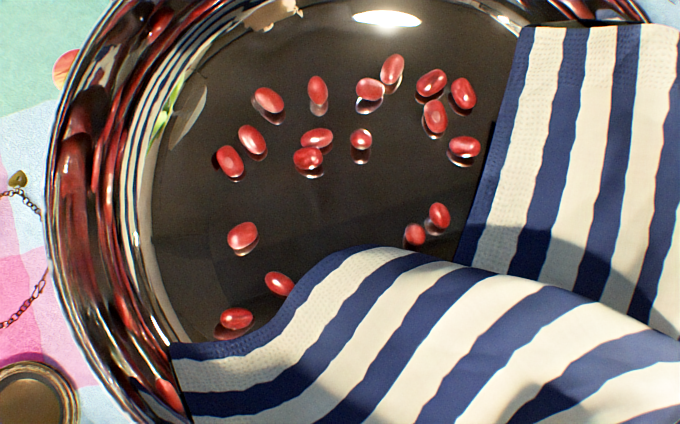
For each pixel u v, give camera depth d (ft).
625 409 0.893
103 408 1.167
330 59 1.295
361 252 1.166
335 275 1.154
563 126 1.154
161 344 1.119
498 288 0.986
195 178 1.242
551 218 1.148
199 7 1.194
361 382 1.061
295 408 1.092
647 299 0.981
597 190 1.106
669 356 0.877
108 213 1.139
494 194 1.198
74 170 1.063
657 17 1.319
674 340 0.879
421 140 1.263
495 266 1.165
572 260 1.112
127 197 1.174
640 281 1.010
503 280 0.989
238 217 1.237
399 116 1.274
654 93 1.015
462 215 1.230
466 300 1.001
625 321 0.898
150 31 1.148
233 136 1.270
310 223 1.232
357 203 1.239
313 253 1.220
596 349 0.919
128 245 1.157
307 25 1.280
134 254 1.160
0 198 1.251
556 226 1.141
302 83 1.292
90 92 1.074
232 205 1.242
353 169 1.253
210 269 1.214
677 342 0.878
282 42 1.280
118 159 1.164
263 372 1.146
